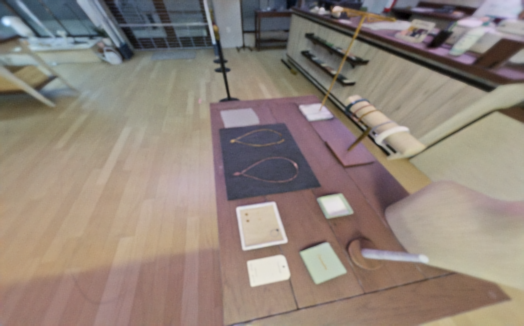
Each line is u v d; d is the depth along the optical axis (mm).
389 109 1399
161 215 1157
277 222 439
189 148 1612
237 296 341
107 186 1312
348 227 438
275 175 542
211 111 810
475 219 282
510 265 248
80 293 869
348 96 1837
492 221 262
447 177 1266
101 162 1480
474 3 2263
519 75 782
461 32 1085
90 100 2214
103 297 859
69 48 2896
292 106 849
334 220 450
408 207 383
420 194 367
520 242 238
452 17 2145
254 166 567
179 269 944
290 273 368
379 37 1325
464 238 291
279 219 436
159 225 1110
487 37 969
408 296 343
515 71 817
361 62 1491
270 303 334
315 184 520
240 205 477
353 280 361
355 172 563
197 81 2650
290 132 695
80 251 1001
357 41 1572
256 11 3176
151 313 820
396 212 413
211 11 2206
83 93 2344
